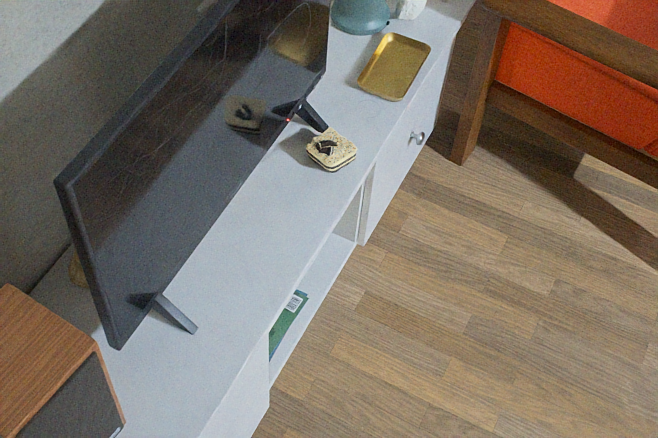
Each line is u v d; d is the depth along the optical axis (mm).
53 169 1428
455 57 2545
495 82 2113
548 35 1818
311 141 1725
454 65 2524
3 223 1359
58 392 1096
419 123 2067
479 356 1965
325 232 1596
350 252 2036
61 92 1359
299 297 1929
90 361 1127
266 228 1594
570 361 1971
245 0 1272
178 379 1406
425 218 2189
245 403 1595
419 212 2199
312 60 1663
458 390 1913
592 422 1885
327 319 2000
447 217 2194
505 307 2046
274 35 1432
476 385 1922
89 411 1199
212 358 1432
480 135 2367
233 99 1382
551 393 1921
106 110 1506
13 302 1157
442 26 1950
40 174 1398
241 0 1259
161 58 1612
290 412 1860
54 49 1296
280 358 1849
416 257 2116
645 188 2287
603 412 1901
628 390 1935
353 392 1896
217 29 1225
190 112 1255
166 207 1314
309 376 1913
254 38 1360
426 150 2324
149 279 1366
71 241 1581
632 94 1906
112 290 1257
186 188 1354
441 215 2197
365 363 1939
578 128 2037
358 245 2128
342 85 1823
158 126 1179
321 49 1686
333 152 1655
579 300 2069
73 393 1129
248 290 1513
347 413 1866
